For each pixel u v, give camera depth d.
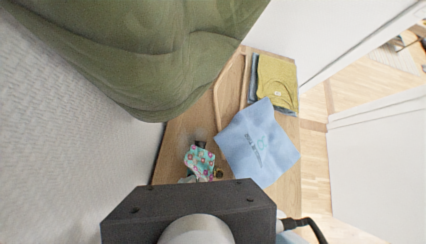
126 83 0.071
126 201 0.098
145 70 0.066
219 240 0.065
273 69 0.423
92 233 0.148
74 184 0.116
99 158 0.143
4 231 0.071
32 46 0.071
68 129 0.102
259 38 0.498
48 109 0.086
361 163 1.021
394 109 0.896
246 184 0.126
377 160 0.922
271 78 0.410
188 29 0.099
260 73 0.405
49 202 0.095
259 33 0.478
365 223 0.912
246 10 0.103
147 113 0.129
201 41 0.125
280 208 0.326
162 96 0.102
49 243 0.099
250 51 0.470
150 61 0.063
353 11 0.352
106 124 0.145
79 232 0.129
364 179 0.979
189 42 0.108
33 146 0.080
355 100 1.660
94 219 0.148
